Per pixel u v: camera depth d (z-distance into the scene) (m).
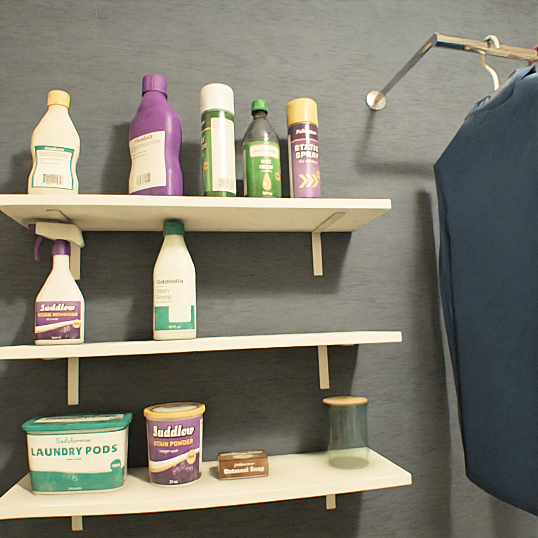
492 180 0.819
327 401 0.862
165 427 0.764
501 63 1.182
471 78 1.154
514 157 0.760
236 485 0.760
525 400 0.742
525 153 0.730
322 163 1.044
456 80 1.144
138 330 0.918
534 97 0.698
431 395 1.012
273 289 0.981
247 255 0.981
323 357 0.976
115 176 0.954
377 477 0.769
